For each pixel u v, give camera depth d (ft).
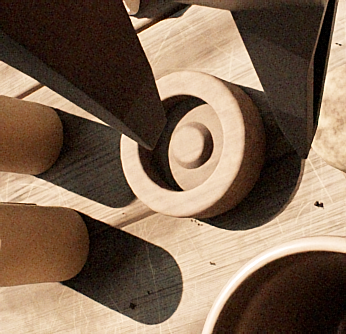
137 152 1.267
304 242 0.840
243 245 1.246
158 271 1.321
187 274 1.292
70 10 0.495
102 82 0.520
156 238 1.325
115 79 0.532
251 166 1.198
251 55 0.398
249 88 1.277
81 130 1.447
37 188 1.484
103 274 1.372
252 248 1.237
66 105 1.473
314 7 0.340
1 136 1.303
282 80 0.416
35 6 0.468
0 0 0.443
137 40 0.556
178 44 1.354
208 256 1.276
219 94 1.202
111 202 1.390
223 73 1.306
